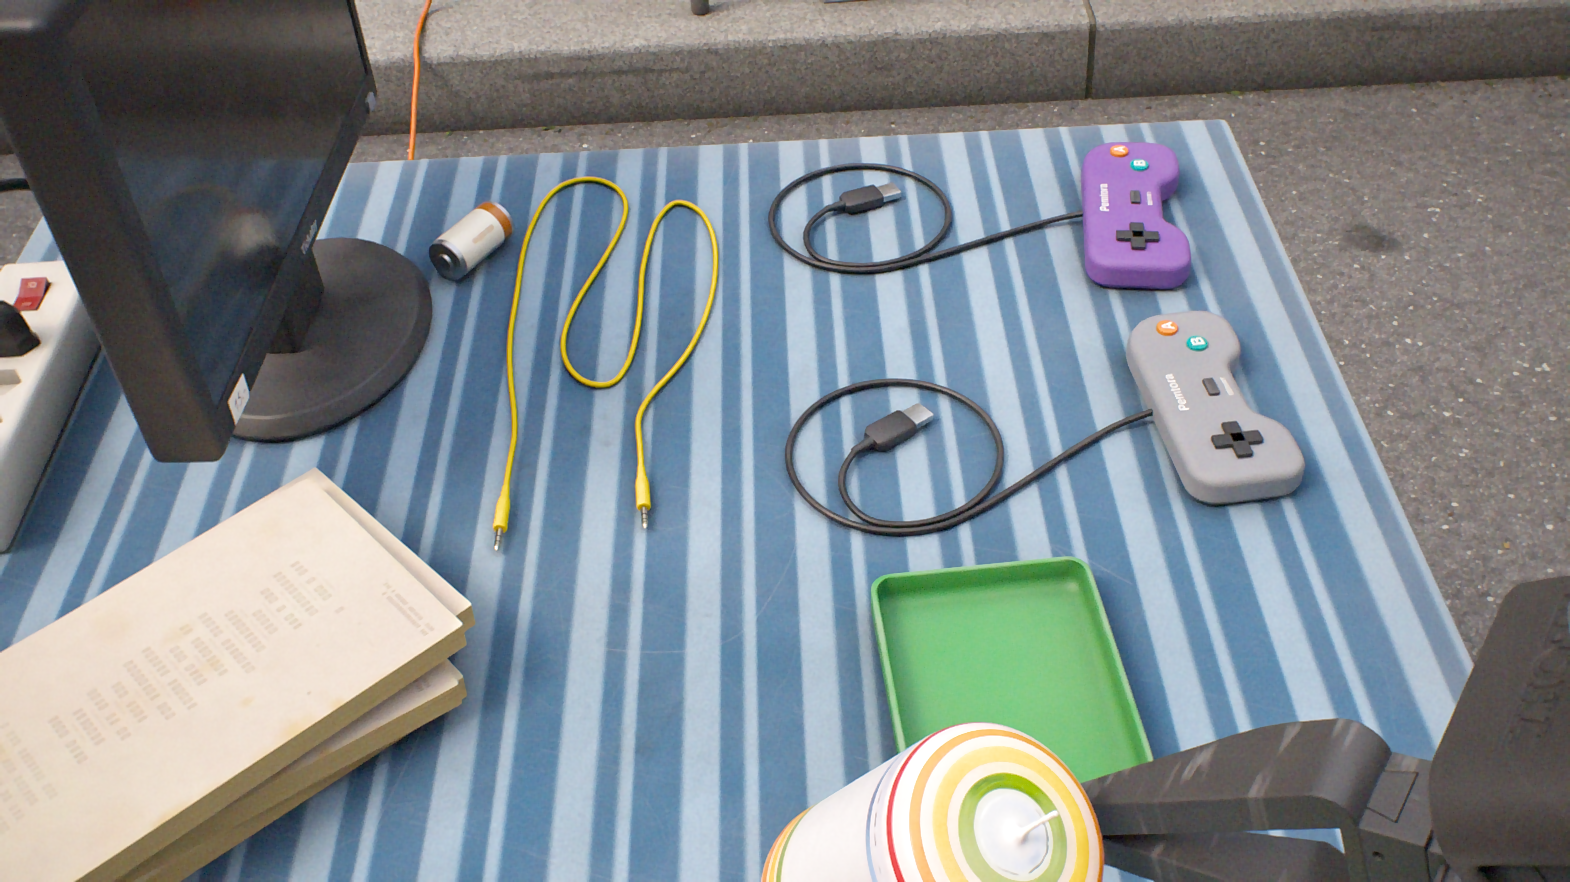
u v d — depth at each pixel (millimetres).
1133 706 626
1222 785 298
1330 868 313
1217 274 866
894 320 847
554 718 657
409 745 650
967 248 891
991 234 903
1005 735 304
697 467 768
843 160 968
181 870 603
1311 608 684
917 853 285
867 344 832
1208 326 801
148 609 651
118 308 633
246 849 615
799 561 718
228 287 706
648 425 792
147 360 652
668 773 634
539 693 667
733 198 942
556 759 641
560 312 865
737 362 826
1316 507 729
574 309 862
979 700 650
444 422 800
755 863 601
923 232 907
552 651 684
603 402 807
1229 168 943
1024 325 839
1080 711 643
